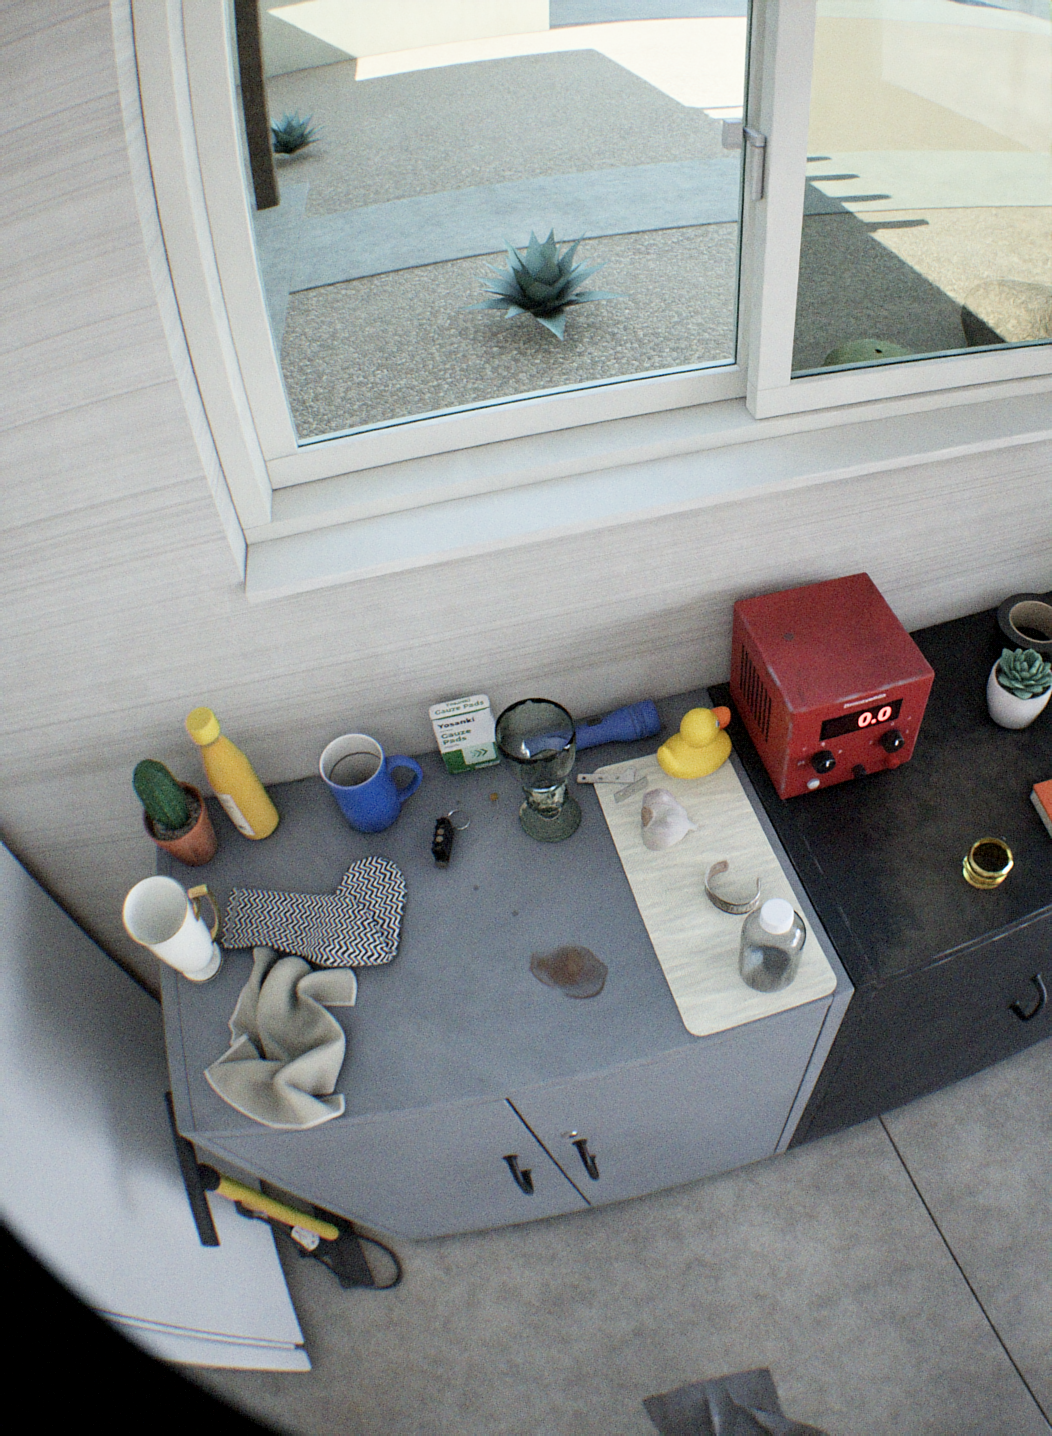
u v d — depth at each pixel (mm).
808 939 911
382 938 856
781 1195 1378
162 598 807
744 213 944
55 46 460
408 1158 838
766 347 991
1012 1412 961
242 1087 685
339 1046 744
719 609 1113
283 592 841
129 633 812
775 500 1038
